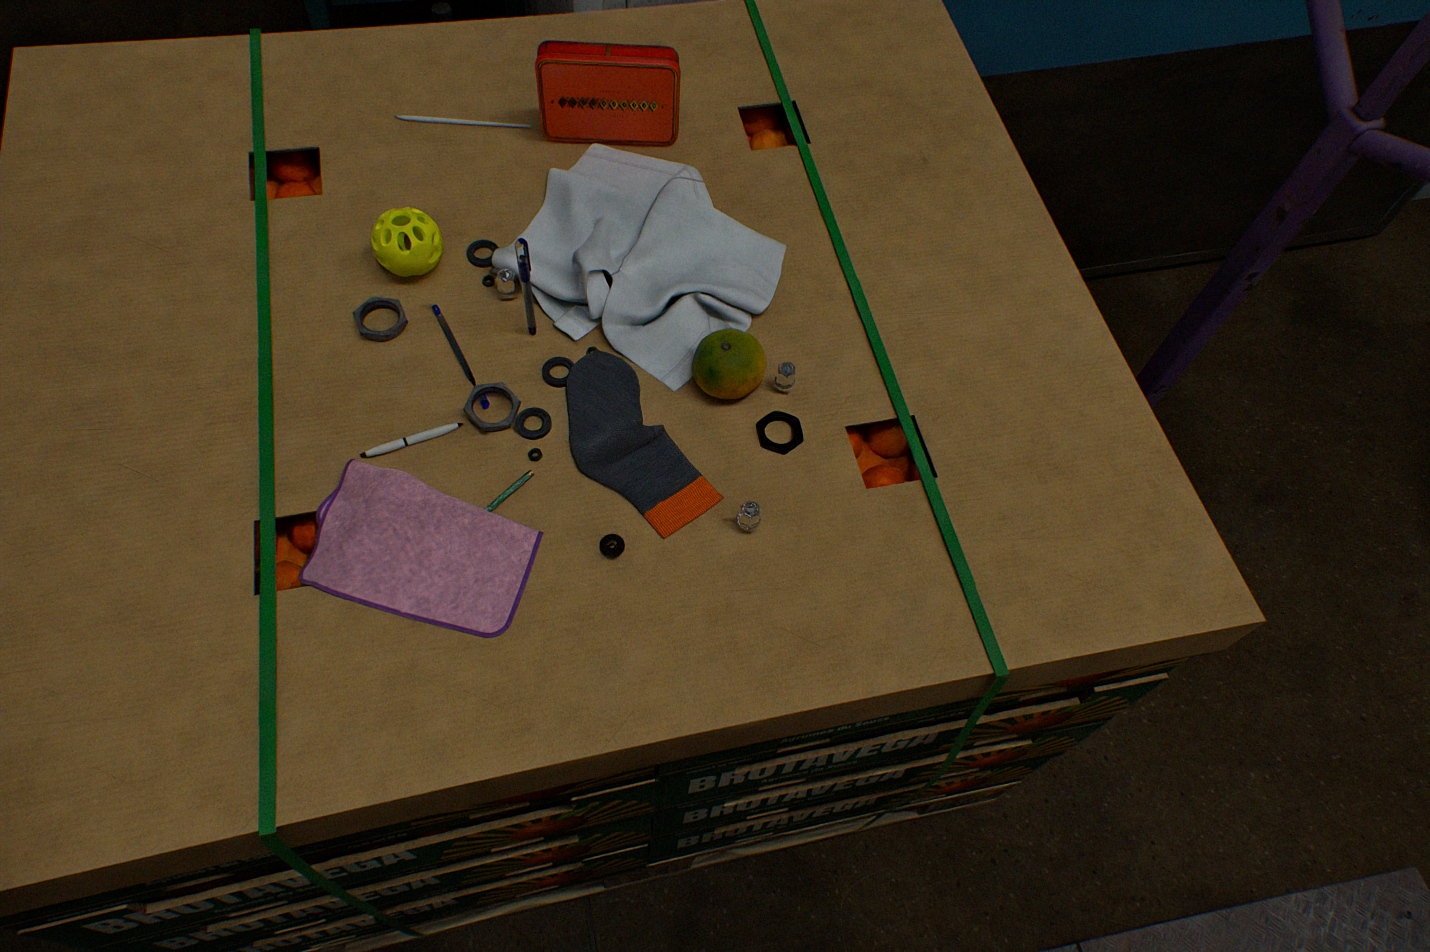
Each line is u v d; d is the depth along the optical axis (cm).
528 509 102.0
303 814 86.3
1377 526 206.5
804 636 97.0
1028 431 110.8
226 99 127.9
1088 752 179.2
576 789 103.5
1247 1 173.8
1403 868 173.4
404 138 126.9
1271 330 230.7
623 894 162.6
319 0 220.0
